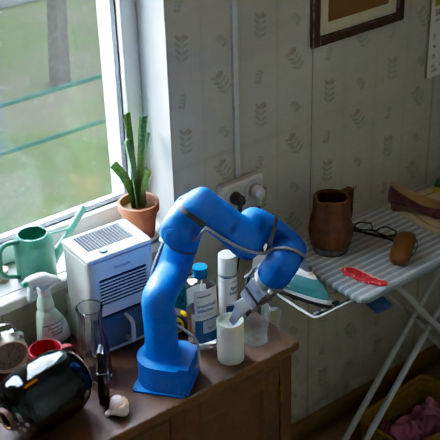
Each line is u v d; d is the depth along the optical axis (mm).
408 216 3314
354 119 3288
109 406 2507
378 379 3483
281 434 2888
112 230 2709
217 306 2910
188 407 2608
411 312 3496
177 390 2564
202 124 2903
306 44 3039
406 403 3786
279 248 2350
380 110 3350
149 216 2853
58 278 2662
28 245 2663
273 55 2974
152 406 2547
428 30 3351
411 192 3343
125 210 2843
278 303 3388
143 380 2588
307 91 3112
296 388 3613
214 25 2801
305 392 3654
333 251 3099
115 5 2754
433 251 3130
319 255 3128
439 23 3356
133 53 2822
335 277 3022
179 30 2734
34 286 2609
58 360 2443
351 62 3184
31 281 2601
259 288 2430
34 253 2668
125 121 2758
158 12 2701
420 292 3867
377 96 3316
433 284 3473
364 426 3601
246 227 2340
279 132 3103
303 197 3275
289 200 3240
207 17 2776
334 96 3193
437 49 3397
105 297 2647
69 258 2654
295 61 3036
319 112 3178
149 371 2558
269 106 3038
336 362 3703
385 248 3152
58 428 2488
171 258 2566
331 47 3107
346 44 3142
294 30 2989
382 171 3470
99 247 2637
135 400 2568
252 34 2896
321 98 3161
